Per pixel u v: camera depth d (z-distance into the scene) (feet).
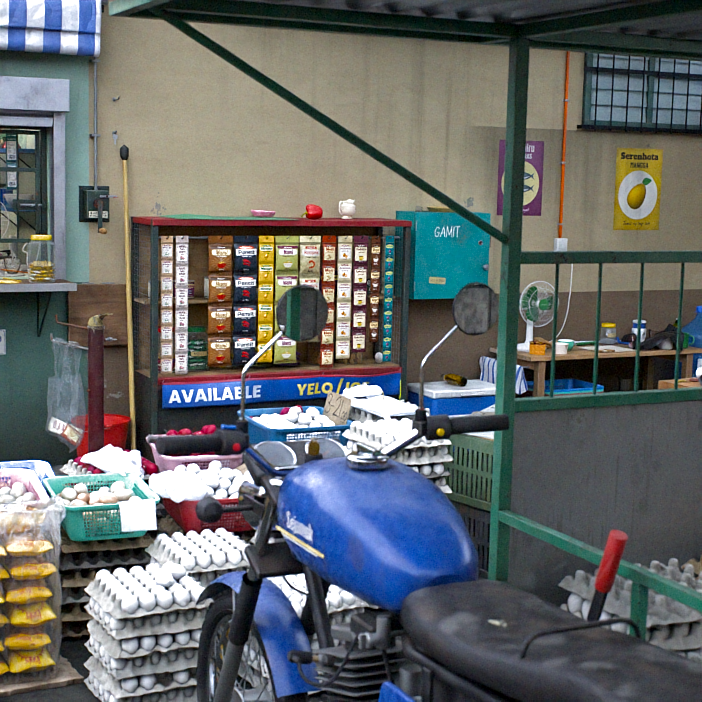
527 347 23.975
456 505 16.124
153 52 21.056
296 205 22.491
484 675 5.754
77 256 20.945
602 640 5.794
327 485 7.335
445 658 6.031
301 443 8.526
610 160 25.240
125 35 20.823
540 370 23.417
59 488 14.187
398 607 6.814
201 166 21.656
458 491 16.064
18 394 20.816
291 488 7.558
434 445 14.444
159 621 11.578
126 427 20.811
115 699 11.498
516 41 8.385
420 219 22.732
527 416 8.876
